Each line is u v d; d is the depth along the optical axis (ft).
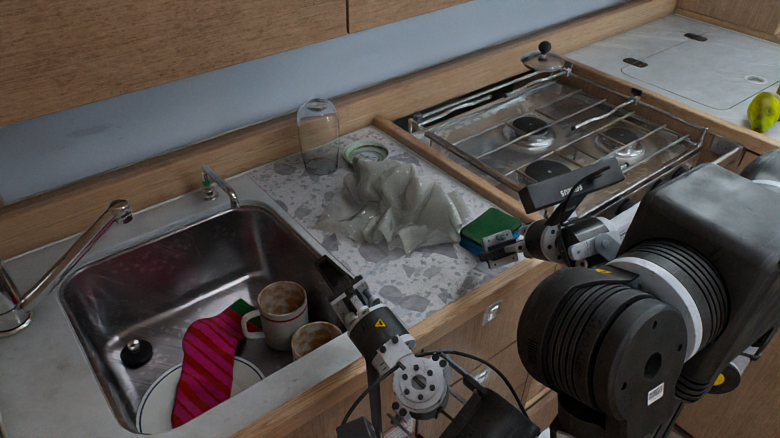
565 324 1.451
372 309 2.127
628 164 3.790
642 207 1.686
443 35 4.684
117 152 3.502
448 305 2.755
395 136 4.043
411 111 4.406
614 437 1.451
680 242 1.617
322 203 3.472
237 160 3.654
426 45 4.623
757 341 1.902
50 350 2.611
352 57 4.230
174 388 3.094
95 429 2.310
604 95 4.831
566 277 1.535
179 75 2.890
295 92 4.075
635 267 1.564
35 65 2.483
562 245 2.377
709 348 1.612
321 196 3.527
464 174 3.619
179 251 3.399
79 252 2.656
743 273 1.499
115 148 3.482
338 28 3.329
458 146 4.310
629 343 1.338
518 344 1.566
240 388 3.111
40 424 2.326
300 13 3.132
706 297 1.511
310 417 2.380
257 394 2.440
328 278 2.245
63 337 2.669
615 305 1.406
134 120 3.467
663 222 1.640
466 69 4.552
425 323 2.665
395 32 4.361
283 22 3.096
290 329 3.216
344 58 4.190
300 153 3.905
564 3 5.442
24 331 2.695
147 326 3.448
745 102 4.548
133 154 3.570
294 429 2.351
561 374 1.464
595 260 2.274
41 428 2.312
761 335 1.769
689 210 1.602
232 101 3.806
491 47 5.089
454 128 4.518
